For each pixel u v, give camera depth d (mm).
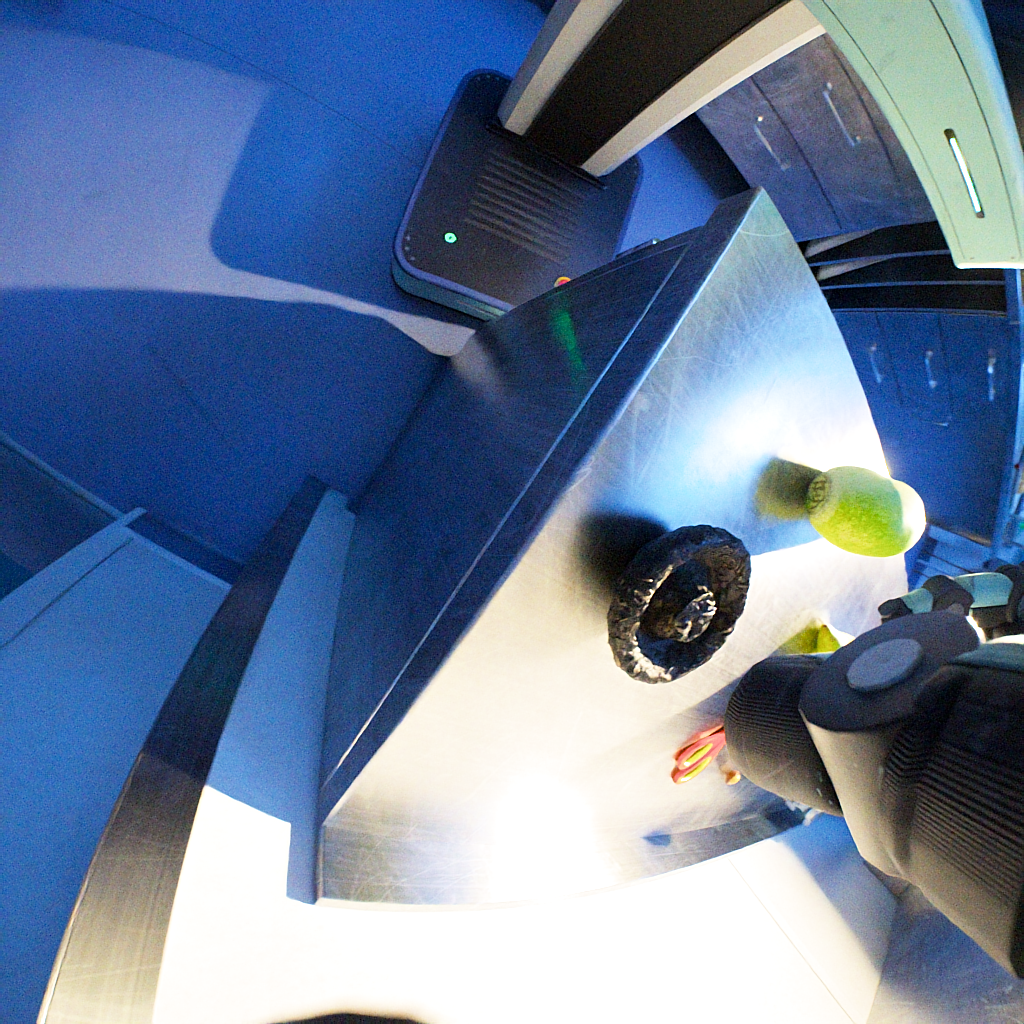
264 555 533
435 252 670
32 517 575
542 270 742
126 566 661
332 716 334
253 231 725
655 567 184
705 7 224
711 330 194
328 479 999
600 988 205
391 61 646
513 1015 162
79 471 741
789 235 189
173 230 650
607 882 319
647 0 242
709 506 236
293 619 463
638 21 279
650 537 228
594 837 368
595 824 353
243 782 236
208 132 581
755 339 206
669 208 1011
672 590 204
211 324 770
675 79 357
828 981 241
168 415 800
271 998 110
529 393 315
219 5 418
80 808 266
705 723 342
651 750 324
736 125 724
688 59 313
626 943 263
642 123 476
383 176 774
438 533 327
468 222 665
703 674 304
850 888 503
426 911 221
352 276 846
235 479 915
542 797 296
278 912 164
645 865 369
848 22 78
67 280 575
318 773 293
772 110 611
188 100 522
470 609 217
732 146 800
